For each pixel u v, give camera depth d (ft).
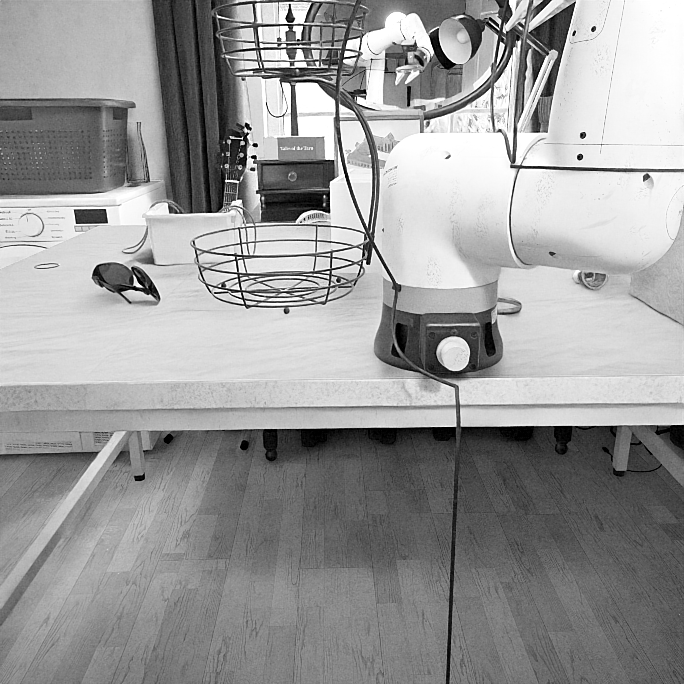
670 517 5.857
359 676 4.252
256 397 2.352
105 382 2.344
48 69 7.604
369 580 5.116
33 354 2.642
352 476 6.590
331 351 2.612
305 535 5.677
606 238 1.886
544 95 7.584
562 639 4.526
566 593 4.952
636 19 1.729
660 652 4.416
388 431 6.937
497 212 2.036
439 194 2.158
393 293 2.405
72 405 2.368
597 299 3.269
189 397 2.354
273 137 6.717
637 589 4.988
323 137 6.708
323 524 5.824
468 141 2.174
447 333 2.200
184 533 5.740
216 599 4.949
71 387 2.345
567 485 6.373
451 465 6.765
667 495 6.190
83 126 6.185
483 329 2.438
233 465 6.844
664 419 2.402
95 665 4.388
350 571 5.220
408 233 2.276
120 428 2.433
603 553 5.392
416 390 2.338
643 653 4.408
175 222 4.122
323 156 6.769
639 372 2.346
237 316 3.100
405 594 4.961
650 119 1.765
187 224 4.133
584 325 2.874
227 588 5.061
